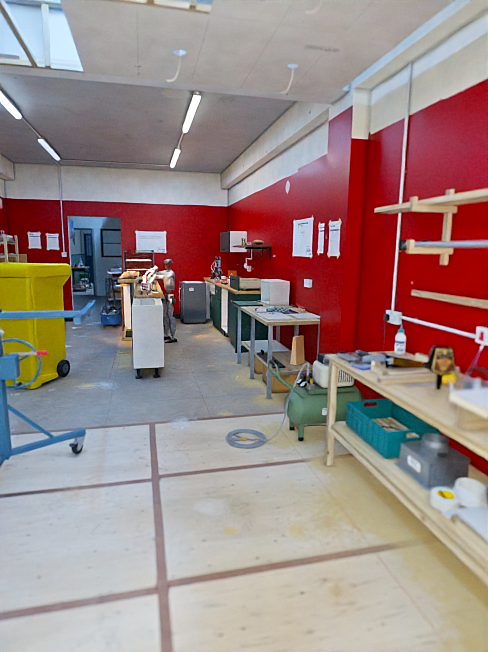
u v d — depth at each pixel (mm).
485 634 1602
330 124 3664
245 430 3408
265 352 4887
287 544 2098
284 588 1821
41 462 2871
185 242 8726
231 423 3569
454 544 1694
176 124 5322
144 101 4500
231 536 2153
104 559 1978
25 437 3247
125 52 2513
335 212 3622
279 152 5415
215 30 2250
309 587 1828
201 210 8690
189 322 8320
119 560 1973
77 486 2586
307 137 4554
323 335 3941
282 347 5072
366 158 3372
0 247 7469
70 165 7974
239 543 2102
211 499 2473
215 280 7666
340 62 2614
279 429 3249
